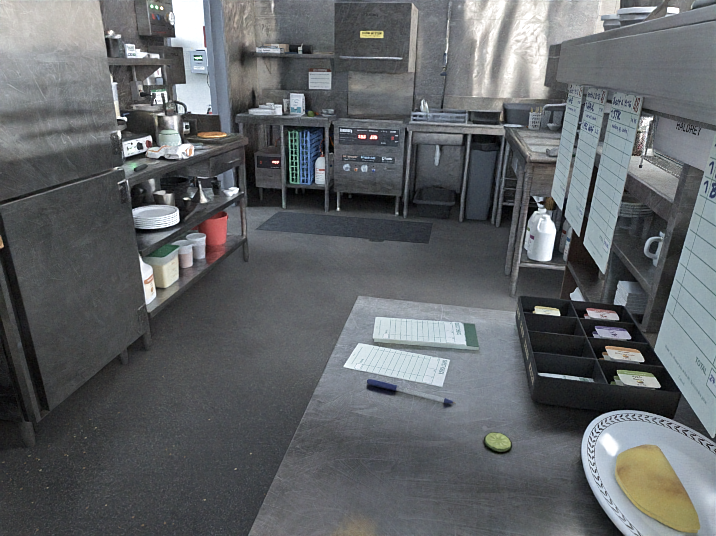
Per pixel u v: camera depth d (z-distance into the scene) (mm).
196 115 3859
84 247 1947
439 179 5426
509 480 645
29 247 1691
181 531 1591
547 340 910
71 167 1843
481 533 571
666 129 584
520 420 754
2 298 1614
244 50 5020
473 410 774
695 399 275
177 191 3393
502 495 622
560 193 671
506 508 604
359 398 795
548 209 3552
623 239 1565
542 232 3111
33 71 1641
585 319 959
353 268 3653
